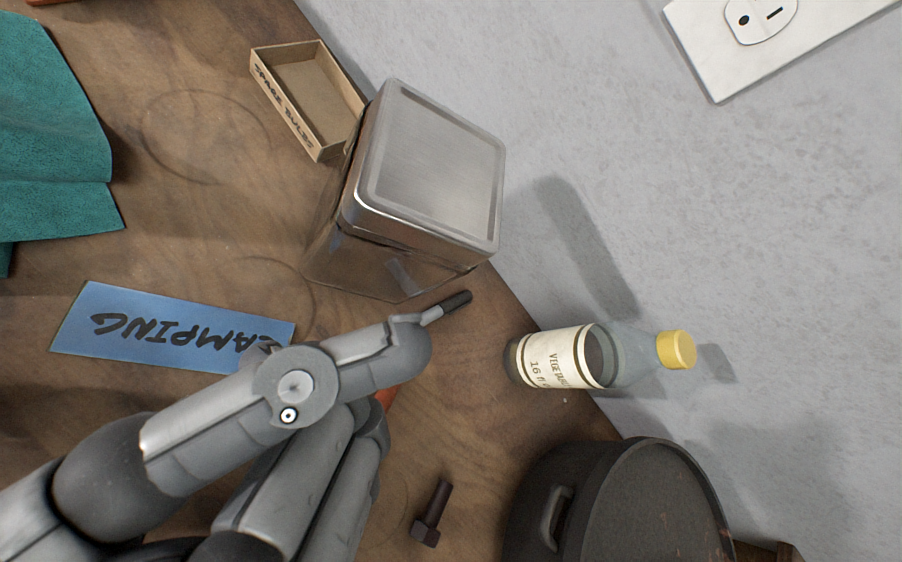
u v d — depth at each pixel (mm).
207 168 308
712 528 390
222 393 70
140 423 68
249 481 73
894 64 182
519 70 297
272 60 356
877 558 371
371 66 391
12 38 255
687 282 318
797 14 188
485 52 305
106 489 61
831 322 268
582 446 389
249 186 324
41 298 234
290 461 77
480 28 296
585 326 354
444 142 239
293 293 321
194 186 300
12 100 246
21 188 235
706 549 371
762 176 241
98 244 257
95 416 234
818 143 215
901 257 223
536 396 447
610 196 314
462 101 348
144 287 265
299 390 71
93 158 248
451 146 242
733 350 330
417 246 230
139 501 62
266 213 326
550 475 360
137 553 62
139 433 66
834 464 336
